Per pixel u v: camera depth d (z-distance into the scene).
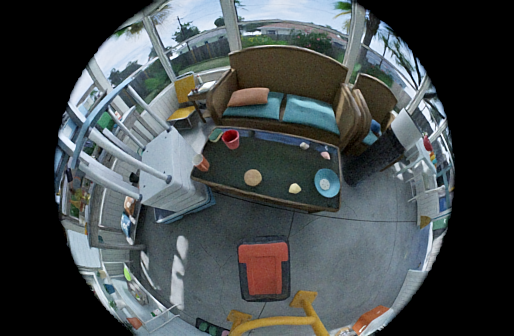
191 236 0.963
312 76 0.865
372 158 0.631
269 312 0.578
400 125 0.269
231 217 1.016
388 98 0.510
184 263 0.844
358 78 0.624
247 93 0.947
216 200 1.090
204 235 0.964
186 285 0.729
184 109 1.526
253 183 0.631
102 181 0.209
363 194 0.937
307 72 0.845
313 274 0.721
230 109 1.044
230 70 0.950
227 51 4.091
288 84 1.054
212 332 0.351
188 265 0.836
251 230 0.957
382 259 0.544
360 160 0.788
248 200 1.064
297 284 0.701
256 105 1.010
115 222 0.712
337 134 0.912
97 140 0.112
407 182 0.807
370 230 0.764
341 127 0.862
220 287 0.739
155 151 0.623
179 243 0.934
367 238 0.739
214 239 0.945
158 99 1.140
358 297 0.409
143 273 0.715
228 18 0.389
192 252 0.896
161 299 0.563
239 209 1.039
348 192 0.977
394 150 0.388
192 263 0.847
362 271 0.584
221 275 0.797
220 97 0.964
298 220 0.949
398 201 0.767
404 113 0.202
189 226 1.004
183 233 0.977
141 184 0.533
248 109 1.009
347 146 0.980
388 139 0.415
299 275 0.740
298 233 0.904
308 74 0.862
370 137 0.780
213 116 1.007
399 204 0.745
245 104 0.980
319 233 0.876
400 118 0.253
